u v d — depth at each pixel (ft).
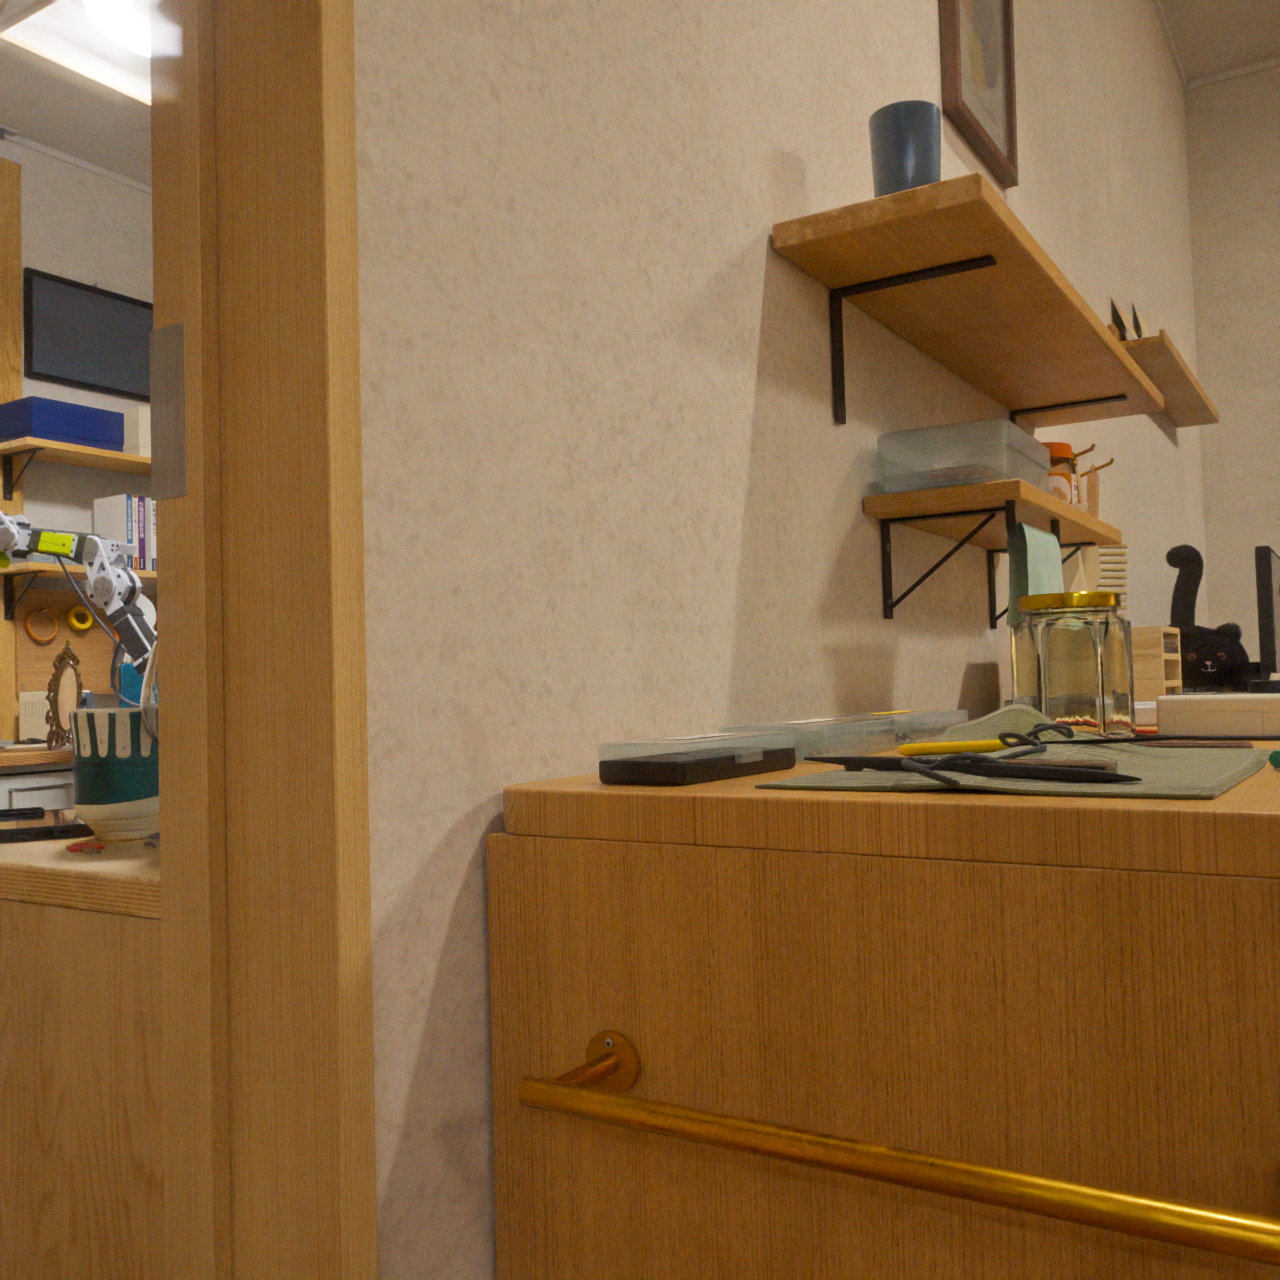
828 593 3.111
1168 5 9.037
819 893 1.560
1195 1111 1.315
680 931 1.673
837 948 1.545
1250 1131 1.285
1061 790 1.518
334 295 1.625
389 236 1.760
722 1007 1.635
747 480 2.736
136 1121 2.339
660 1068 1.687
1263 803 1.362
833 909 1.549
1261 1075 1.280
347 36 1.668
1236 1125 1.292
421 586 1.786
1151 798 1.447
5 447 10.002
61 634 10.589
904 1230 1.491
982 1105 1.441
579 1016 1.763
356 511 1.642
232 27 1.726
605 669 2.200
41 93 9.882
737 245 2.745
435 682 1.803
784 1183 1.580
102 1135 2.397
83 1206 2.428
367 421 1.705
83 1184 2.429
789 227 2.863
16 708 10.251
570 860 1.777
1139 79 8.100
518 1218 1.818
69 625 10.657
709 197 2.637
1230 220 10.033
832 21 3.314
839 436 3.223
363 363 1.703
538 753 2.015
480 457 1.918
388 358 1.747
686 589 2.471
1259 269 9.909
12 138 10.551
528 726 1.994
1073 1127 1.384
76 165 11.074
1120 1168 1.355
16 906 2.577
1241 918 1.293
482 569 1.910
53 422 10.060
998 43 4.744
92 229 11.211
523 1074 1.818
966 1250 1.448
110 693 10.972
